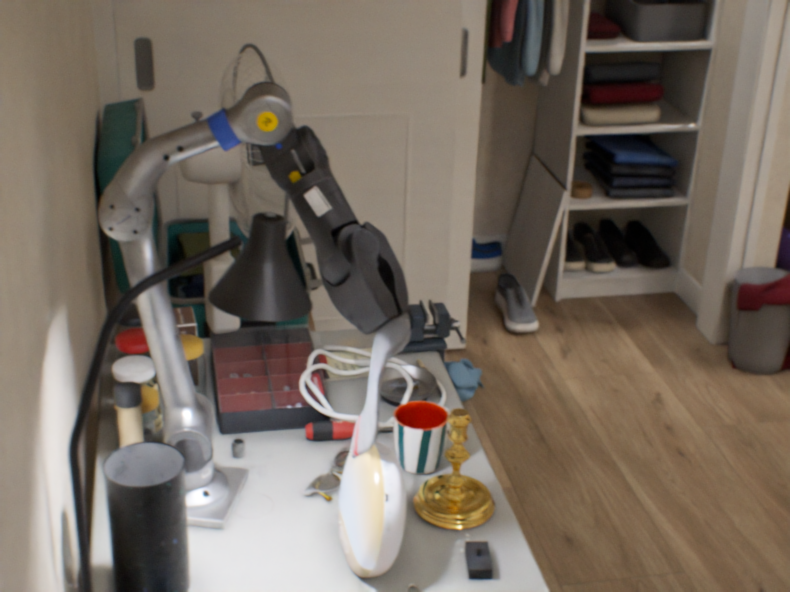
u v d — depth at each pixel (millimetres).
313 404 1923
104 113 2930
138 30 3088
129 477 1559
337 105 3278
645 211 4403
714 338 3841
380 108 3306
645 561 2845
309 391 1989
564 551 2869
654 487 3120
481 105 4135
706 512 3029
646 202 4003
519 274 4188
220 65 3168
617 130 3867
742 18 3631
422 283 3570
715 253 3787
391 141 3354
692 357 3765
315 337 2241
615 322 3968
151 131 3209
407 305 1528
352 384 2088
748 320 3610
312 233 1534
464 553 1676
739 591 2758
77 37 2381
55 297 1593
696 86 3929
